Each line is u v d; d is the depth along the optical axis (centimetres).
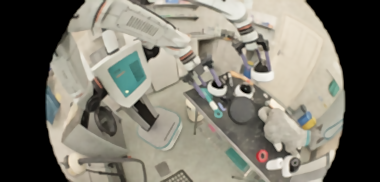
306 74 66.4
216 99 51.0
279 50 99.8
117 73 28.3
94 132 45.1
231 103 40.5
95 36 44.2
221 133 38.0
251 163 26.8
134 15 8.9
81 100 12.9
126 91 36.5
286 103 133.2
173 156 93.8
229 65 177.8
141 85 45.2
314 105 61.7
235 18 16.6
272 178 18.9
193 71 30.9
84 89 12.9
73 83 7.4
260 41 18.9
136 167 77.9
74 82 7.6
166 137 85.3
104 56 27.6
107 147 59.0
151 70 129.7
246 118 35.8
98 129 53.7
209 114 44.4
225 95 53.2
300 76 81.5
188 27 160.7
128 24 9.9
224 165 84.9
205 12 145.6
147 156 90.7
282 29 66.6
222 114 44.2
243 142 33.8
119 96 33.9
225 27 169.6
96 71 18.8
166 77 158.3
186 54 27.0
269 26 79.2
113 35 20.1
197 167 85.2
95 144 44.5
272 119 30.3
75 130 22.0
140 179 67.7
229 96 52.6
